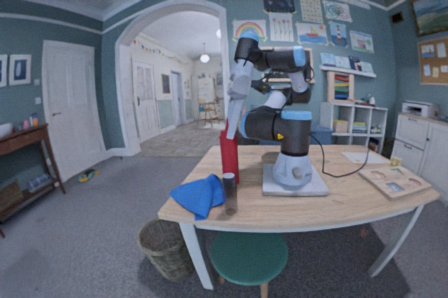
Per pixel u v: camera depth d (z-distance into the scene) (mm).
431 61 670
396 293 259
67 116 1531
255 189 448
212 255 458
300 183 417
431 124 711
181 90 5634
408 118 1041
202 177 539
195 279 586
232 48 1751
